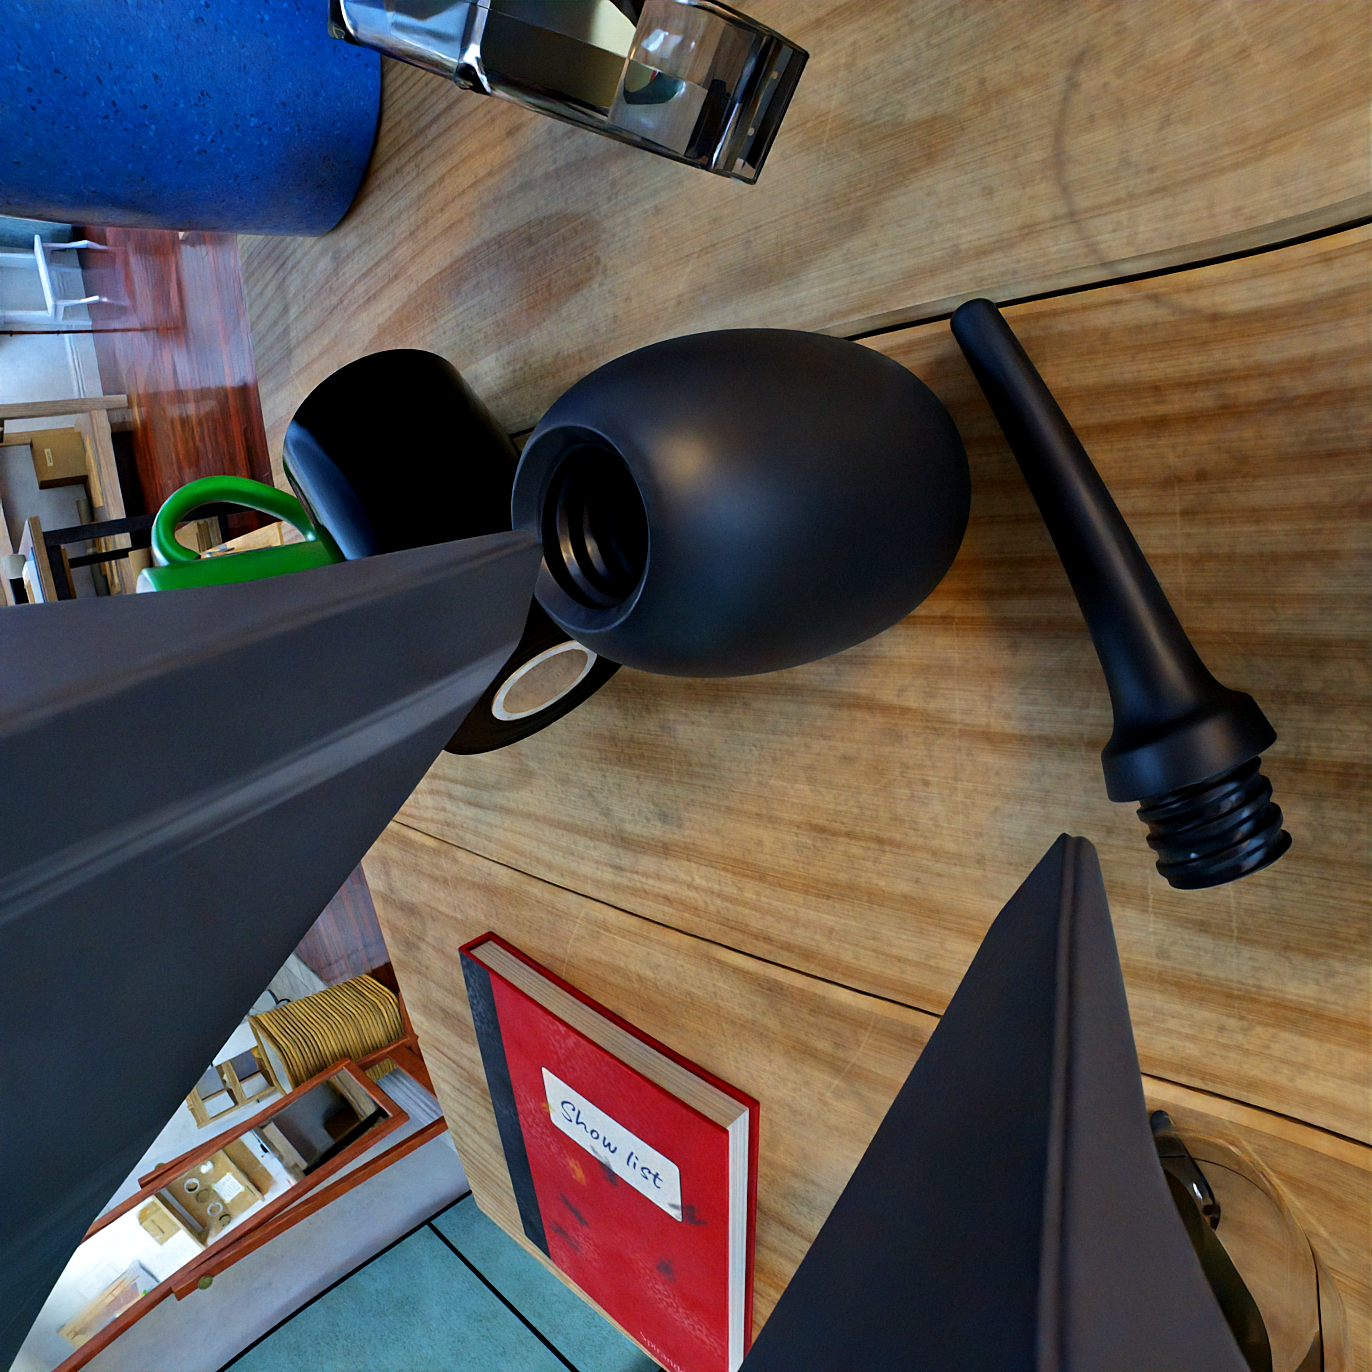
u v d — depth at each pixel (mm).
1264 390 103
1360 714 104
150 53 187
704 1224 249
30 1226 54
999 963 55
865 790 179
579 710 247
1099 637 117
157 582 236
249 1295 1872
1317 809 111
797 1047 218
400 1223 2108
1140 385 116
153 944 52
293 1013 2671
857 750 178
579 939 285
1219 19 94
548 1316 1738
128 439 3881
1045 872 57
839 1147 216
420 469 188
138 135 198
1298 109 91
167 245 2697
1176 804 106
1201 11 95
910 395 114
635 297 187
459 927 359
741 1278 269
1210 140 98
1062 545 120
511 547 69
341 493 193
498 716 200
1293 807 114
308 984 3875
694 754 216
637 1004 270
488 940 332
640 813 239
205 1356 1714
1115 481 123
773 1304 267
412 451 190
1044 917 51
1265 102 93
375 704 62
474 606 67
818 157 143
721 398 93
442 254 237
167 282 2787
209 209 234
